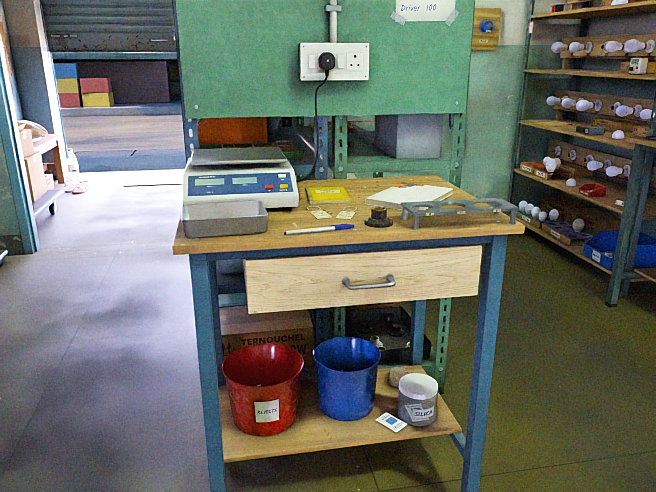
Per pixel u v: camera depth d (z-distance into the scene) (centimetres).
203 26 140.2
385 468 159.9
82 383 200.8
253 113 149.5
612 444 169.8
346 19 146.2
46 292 277.2
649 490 151.9
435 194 136.1
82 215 409.0
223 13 140.1
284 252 110.8
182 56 141.5
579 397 193.1
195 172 128.0
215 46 142.2
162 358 217.4
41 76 492.3
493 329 126.1
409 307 261.4
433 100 157.8
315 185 151.6
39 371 208.3
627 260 265.2
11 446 168.5
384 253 114.4
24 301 267.1
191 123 148.9
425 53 153.0
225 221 107.8
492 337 126.7
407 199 131.3
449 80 156.8
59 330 239.2
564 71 306.0
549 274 300.8
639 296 273.6
